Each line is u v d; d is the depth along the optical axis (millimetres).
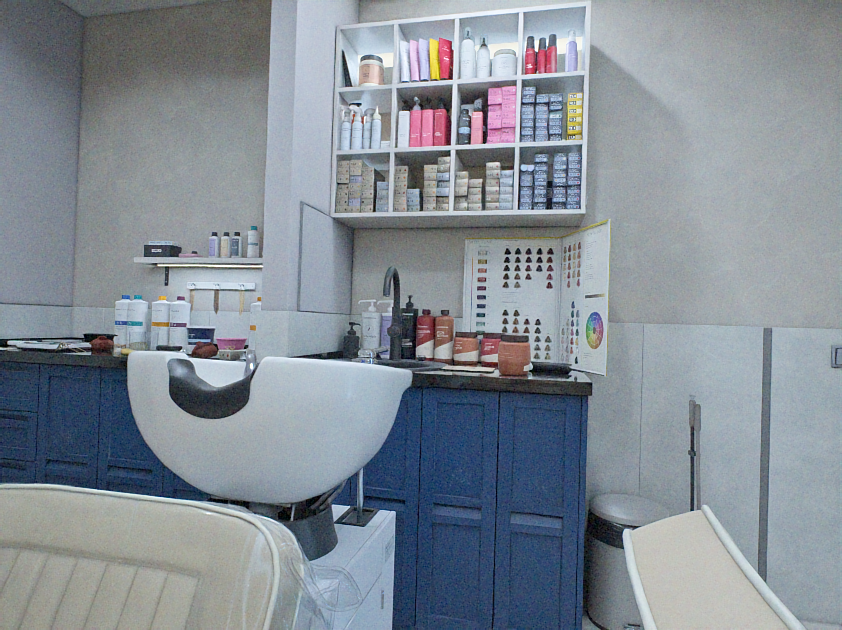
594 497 2031
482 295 2241
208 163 2593
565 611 1585
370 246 2393
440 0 2353
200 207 2598
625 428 2142
